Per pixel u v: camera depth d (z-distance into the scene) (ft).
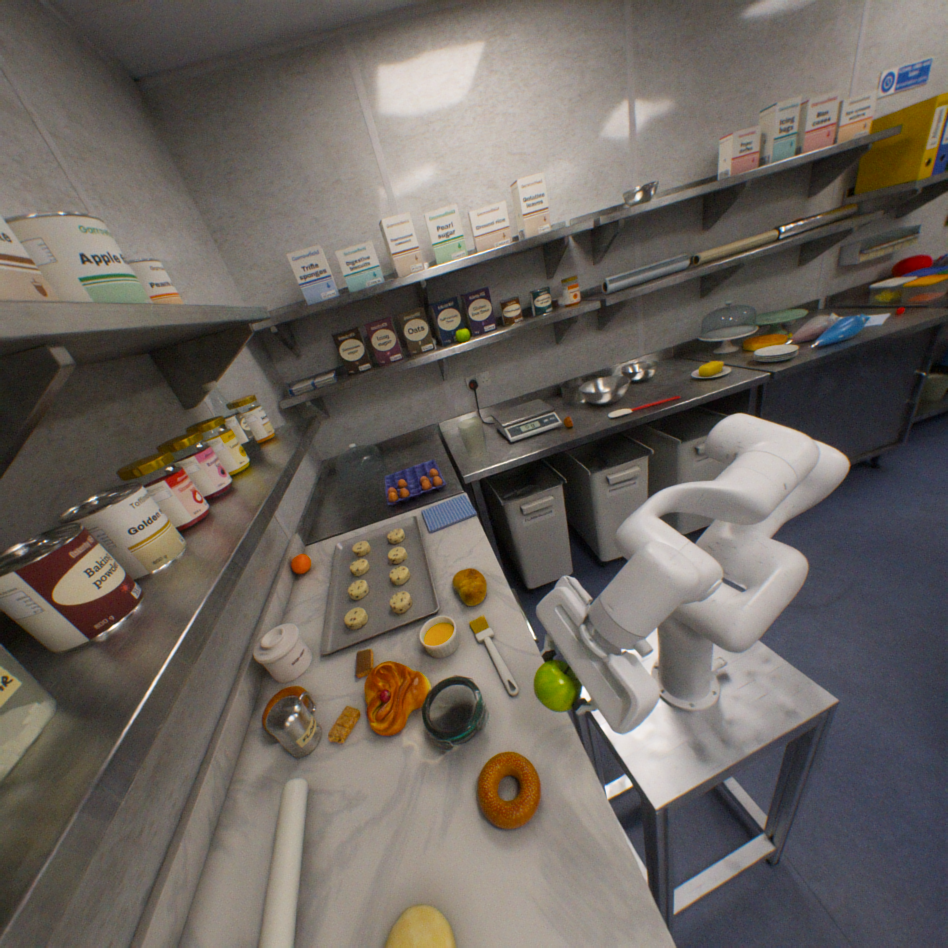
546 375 7.436
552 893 1.659
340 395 6.850
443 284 6.402
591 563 7.432
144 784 2.026
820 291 7.790
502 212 5.586
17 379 1.331
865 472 7.585
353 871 1.909
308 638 3.445
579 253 6.604
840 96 6.342
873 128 6.404
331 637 3.370
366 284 5.667
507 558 8.228
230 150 5.192
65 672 1.339
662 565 1.424
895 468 7.460
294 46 4.887
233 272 5.778
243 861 2.074
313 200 5.594
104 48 4.161
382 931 1.698
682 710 2.491
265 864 2.035
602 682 1.641
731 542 2.102
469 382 7.169
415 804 2.090
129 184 3.846
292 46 4.883
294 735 2.396
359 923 1.740
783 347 6.170
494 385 7.321
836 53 6.069
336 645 3.271
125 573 1.603
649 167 6.248
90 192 3.208
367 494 5.838
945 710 4.123
